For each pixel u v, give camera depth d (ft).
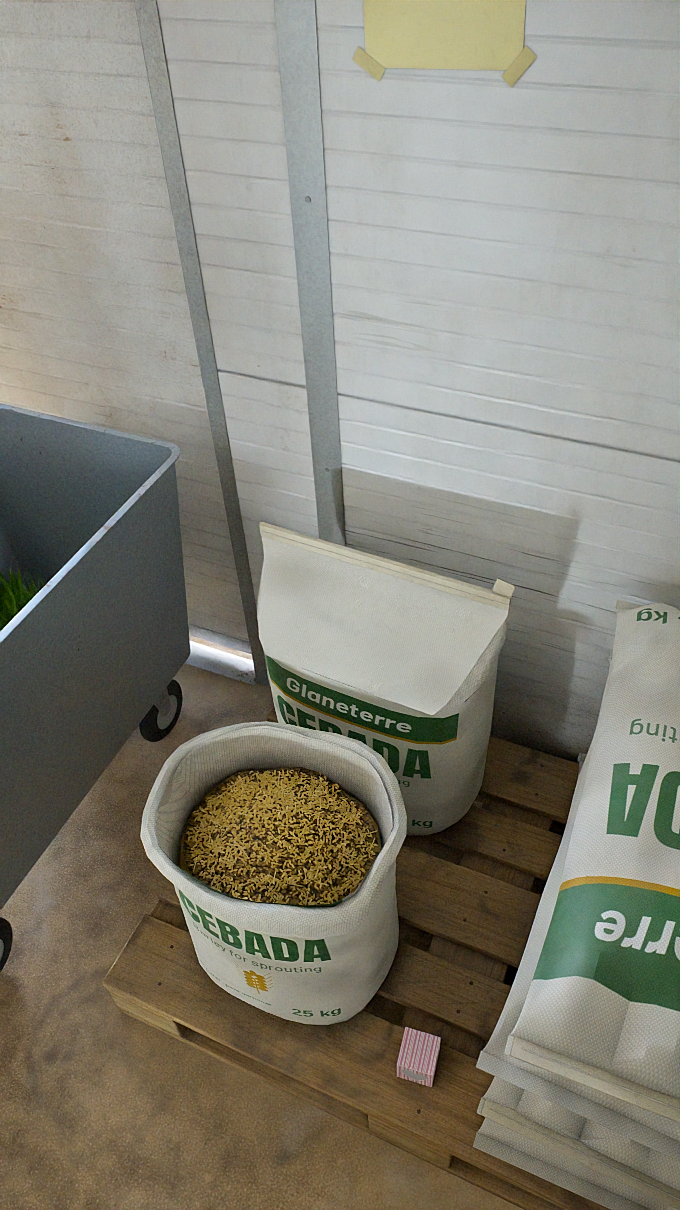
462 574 5.530
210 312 4.959
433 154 3.860
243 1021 4.961
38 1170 4.885
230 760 4.692
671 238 3.687
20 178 5.172
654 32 3.234
